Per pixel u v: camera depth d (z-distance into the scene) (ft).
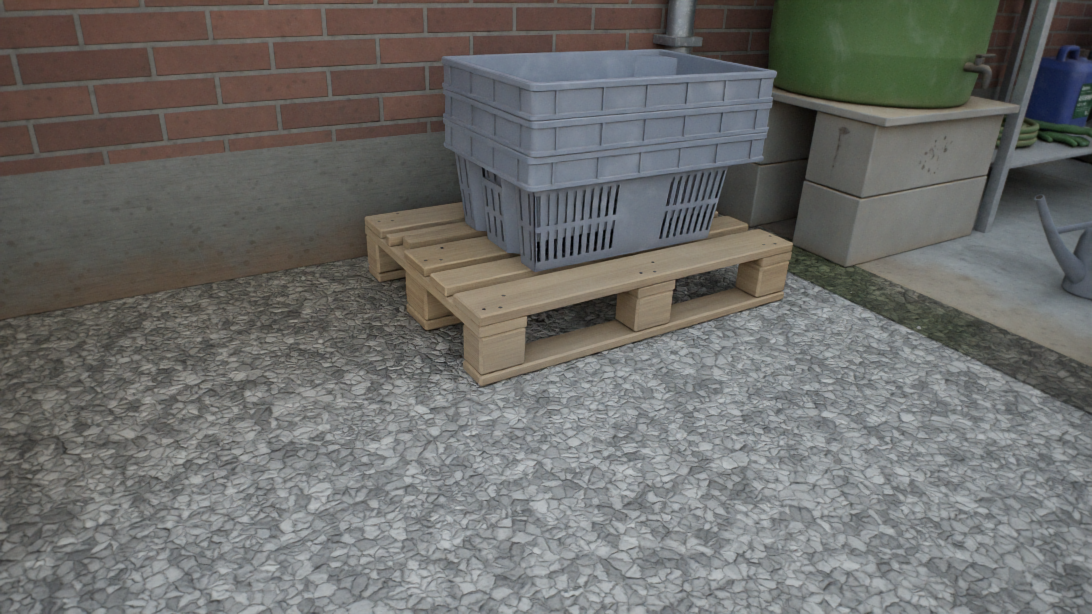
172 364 4.414
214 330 4.828
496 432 3.910
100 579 2.877
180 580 2.898
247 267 5.607
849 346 4.938
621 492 3.502
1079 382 4.578
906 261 6.425
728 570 3.065
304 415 3.984
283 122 5.322
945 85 5.918
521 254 4.788
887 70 5.833
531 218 4.505
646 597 2.921
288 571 2.971
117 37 4.565
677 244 5.373
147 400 4.051
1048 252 6.796
